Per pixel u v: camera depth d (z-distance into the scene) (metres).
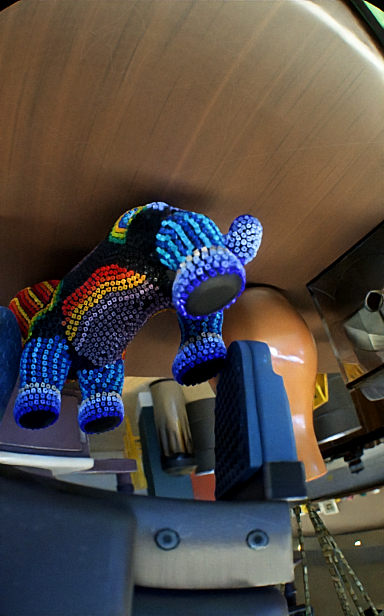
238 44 0.073
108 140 0.100
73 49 0.066
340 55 0.075
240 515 0.054
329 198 0.141
